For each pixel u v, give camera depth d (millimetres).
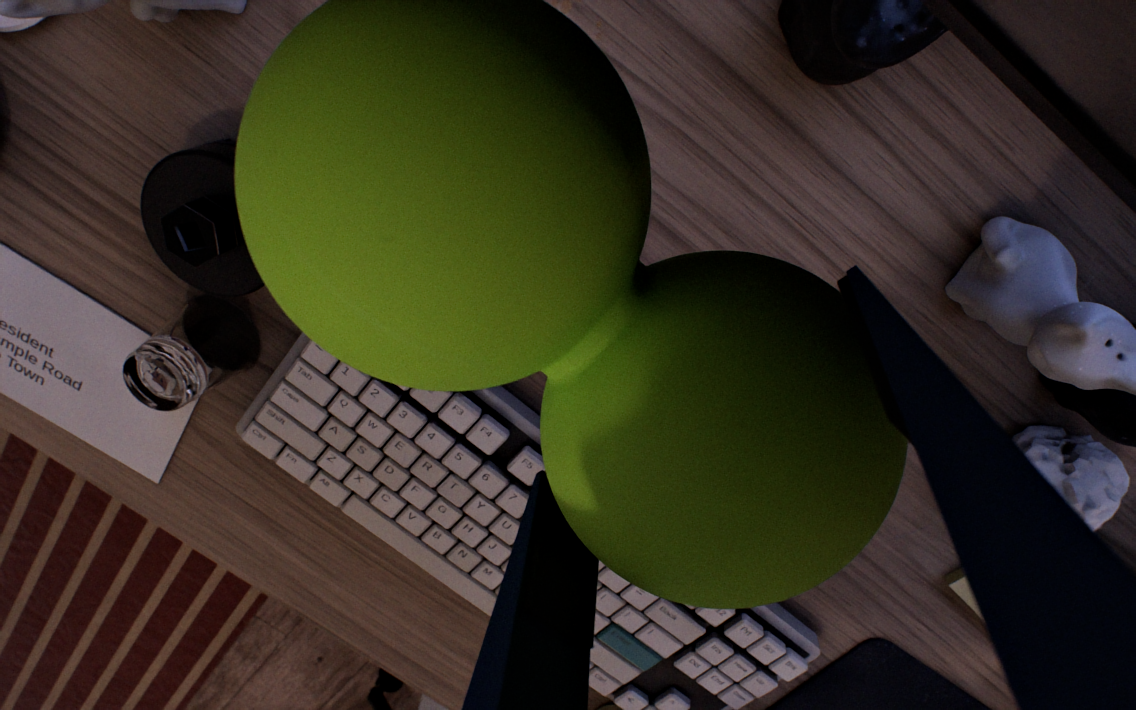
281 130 89
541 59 90
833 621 457
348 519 474
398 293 91
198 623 1653
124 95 367
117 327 429
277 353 424
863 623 454
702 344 104
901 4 215
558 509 136
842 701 483
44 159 389
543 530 130
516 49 89
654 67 328
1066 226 334
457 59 86
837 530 106
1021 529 65
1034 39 113
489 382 109
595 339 112
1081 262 340
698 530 104
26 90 373
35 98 374
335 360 386
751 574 107
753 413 100
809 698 486
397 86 85
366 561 488
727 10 314
